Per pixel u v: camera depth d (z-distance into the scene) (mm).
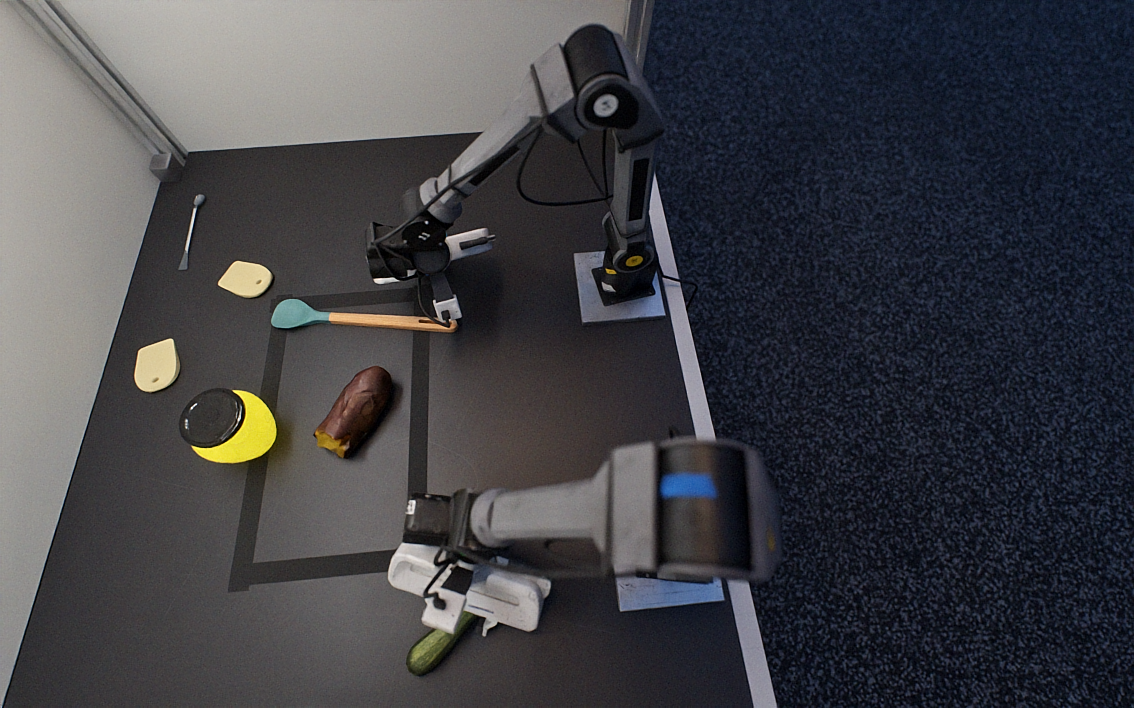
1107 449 1536
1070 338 1692
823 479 1501
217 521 723
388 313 863
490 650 656
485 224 941
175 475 750
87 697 636
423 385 808
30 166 727
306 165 1003
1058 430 1561
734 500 302
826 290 1772
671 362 824
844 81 2214
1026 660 1308
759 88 2197
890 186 1966
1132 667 1301
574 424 781
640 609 663
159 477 749
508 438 772
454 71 912
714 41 2327
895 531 1439
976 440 1548
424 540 557
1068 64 2256
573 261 907
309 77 898
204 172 996
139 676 645
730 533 293
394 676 644
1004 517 1454
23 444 684
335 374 817
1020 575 1391
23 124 722
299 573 694
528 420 784
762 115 2129
